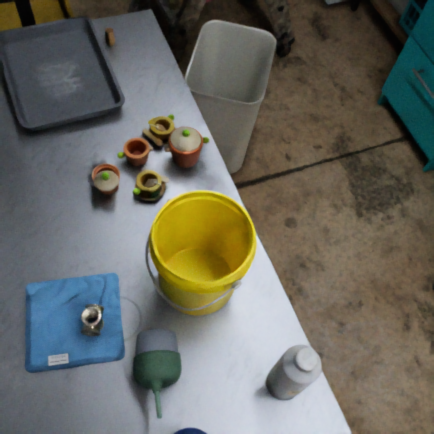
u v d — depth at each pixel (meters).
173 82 1.246
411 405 1.811
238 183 2.200
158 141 1.134
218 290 0.821
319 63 2.598
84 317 0.898
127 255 1.014
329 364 1.855
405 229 2.164
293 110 2.429
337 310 1.959
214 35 2.004
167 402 0.887
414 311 1.986
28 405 0.864
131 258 1.012
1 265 0.980
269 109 2.419
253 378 0.920
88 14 2.614
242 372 0.924
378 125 2.433
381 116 2.462
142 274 0.997
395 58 2.666
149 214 1.063
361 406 1.793
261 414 0.892
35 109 1.164
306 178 2.245
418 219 2.195
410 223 2.181
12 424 0.848
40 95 1.184
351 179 2.265
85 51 1.264
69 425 0.856
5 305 0.943
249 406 0.896
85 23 1.283
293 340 0.961
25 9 1.260
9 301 0.948
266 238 2.082
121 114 1.184
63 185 1.078
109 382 0.894
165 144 1.143
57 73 1.221
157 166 1.123
